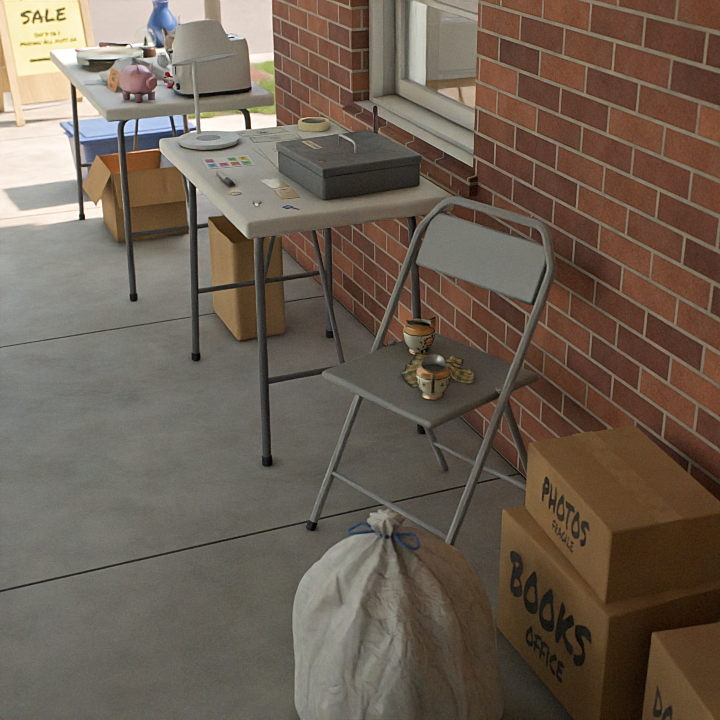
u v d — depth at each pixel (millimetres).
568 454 2429
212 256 4247
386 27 3909
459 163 3319
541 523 2468
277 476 3282
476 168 3228
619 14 2503
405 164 3175
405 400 2701
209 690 2488
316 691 2204
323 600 2220
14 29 6854
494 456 3373
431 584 2204
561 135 2796
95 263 4836
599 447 2454
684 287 2452
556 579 2364
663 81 2402
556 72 2770
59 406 3679
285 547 2966
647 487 2309
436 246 2922
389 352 2940
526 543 2461
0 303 4452
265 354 3218
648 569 2232
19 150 6456
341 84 4053
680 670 2063
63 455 3399
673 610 2260
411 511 3113
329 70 4137
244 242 3981
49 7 6933
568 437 2495
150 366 3937
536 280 2708
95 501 3171
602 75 2598
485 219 3229
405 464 3336
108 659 2581
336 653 2163
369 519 2243
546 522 2443
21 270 4770
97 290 4564
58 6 6958
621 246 2641
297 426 3546
